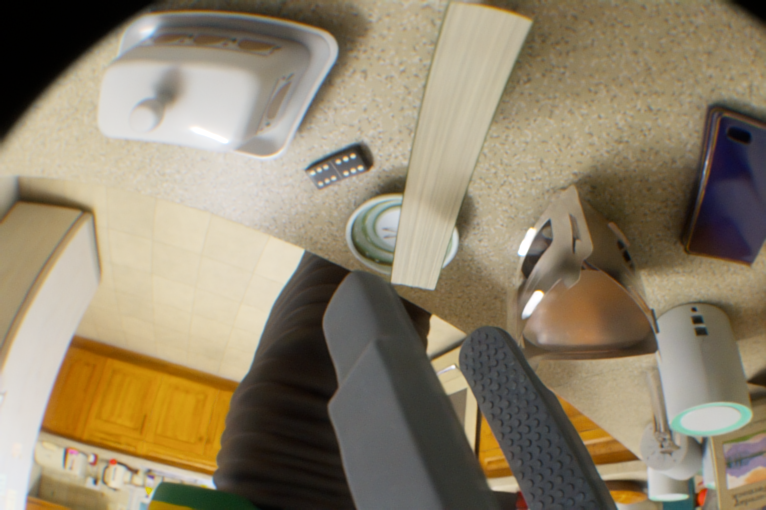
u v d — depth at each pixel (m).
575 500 0.106
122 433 1.836
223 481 0.515
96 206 0.629
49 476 1.626
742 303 0.250
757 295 0.229
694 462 0.565
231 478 0.479
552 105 0.124
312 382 0.530
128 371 1.865
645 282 0.274
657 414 0.411
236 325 1.793
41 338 0.686
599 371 0.461
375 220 0.237
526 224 0.238
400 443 0.062
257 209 0.218
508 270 0.298
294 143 0.158
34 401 0.772
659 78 0.076
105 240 0.847
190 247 1.097
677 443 0.442
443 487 0.058
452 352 1.883
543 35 0.071
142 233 0.911
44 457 1.454
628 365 0.431
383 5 0.054
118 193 0.632
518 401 0.120
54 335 0.795
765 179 0.102
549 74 0.101
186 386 2.217
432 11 0.061
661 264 0.244
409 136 0.162
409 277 0.120
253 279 1.400
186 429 2.210
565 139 0.150
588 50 0.074
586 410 0.599
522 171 0.186
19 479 0.723
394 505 0.065
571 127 0.139
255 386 0.499
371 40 0.081
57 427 1.423
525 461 0.119
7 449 0.594
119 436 1.817
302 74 0.096
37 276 0.505
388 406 0.065
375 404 0.069
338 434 0.080
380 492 0.067
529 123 0.143
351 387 0.075
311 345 0.500
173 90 0.054
